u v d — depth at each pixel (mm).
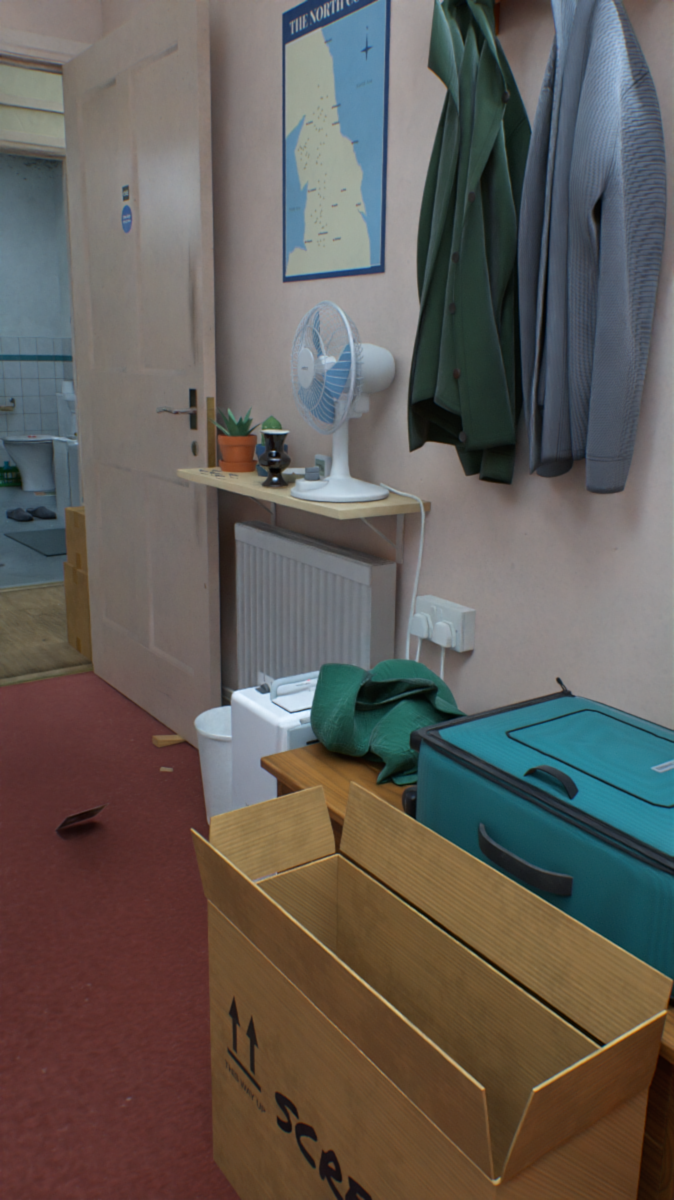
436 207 1579
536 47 1600
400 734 1590
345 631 2130
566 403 1466
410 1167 967
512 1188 874
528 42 1613
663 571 1520
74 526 3640
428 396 1648
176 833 2350
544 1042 1098
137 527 2986
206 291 2452
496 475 1652
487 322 1570
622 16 1314
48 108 4305
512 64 1648
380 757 1660
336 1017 1038
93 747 2852
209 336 2482
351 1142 1060
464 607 1919
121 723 3039
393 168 1946
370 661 2072
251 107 2367
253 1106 1262
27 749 2832
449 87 1503
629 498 1557
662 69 1409
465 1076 835
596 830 1106
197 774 2680
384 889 1329
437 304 1619
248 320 2512
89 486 3281
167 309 2645
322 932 1432
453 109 1536
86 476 3292
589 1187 953
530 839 1185
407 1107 958
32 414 8457
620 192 1311
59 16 2972
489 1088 1193
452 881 1224
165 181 2556
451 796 1307
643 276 1403
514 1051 1144
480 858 1272
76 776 2657
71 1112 1486
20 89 4244
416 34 1839
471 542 1891
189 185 2427
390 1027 932
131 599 3132
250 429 2576
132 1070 1574
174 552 2812
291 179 2257
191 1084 1546
